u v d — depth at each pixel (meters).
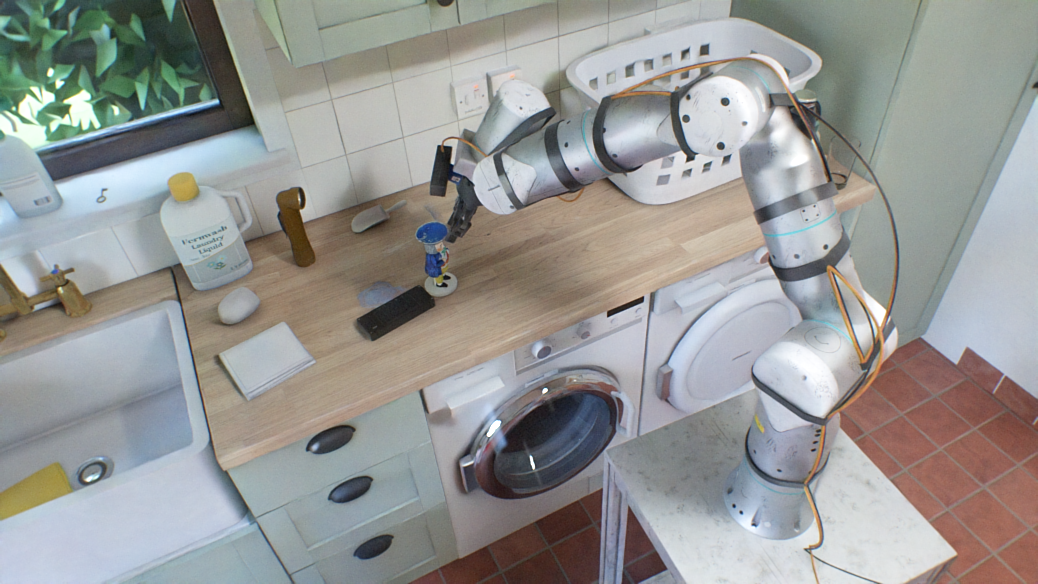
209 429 1.397
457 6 1.331
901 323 2.459
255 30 1.507
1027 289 2.182
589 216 1.782
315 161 1.742
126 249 1.654
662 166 1.916
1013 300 2.237
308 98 1.640
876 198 1.882
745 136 0.904
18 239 1.502
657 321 1.821
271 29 1.363
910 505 1.273
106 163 1.673
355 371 1.454
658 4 1.931
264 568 1.617
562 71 1.918
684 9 1.981
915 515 1.259
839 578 1.186
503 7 1.370
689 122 0.932
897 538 1.230
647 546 2.100
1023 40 1.776
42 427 1.671
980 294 2.337
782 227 0.994
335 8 1.235
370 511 1.687
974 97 1.827
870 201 1.877
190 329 1.569
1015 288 2.217
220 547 1.505
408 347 1.494
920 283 2.338
